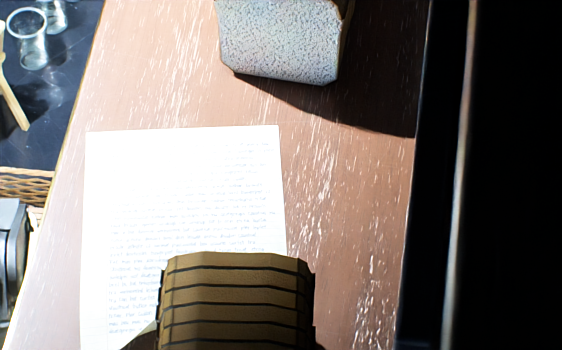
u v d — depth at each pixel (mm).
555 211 293
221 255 960
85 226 1097
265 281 948
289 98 1170
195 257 960
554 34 321
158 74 1187
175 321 936
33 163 2252
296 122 1155
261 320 930
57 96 2332
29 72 2362
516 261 286
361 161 1132
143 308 1053
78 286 1066
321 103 1167
